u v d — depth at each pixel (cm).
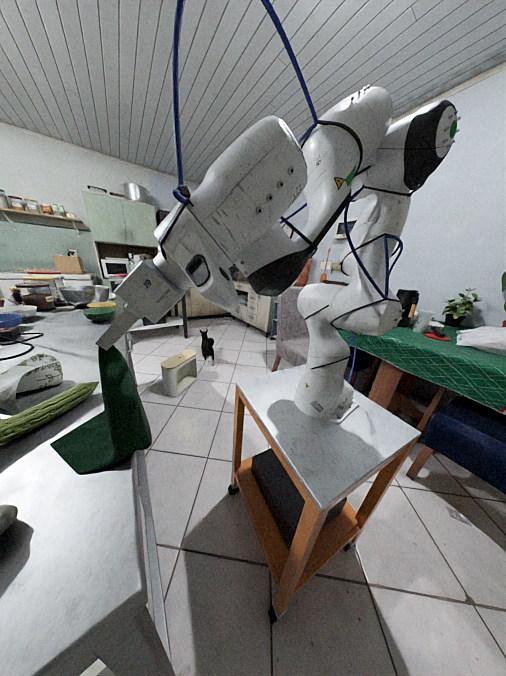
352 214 202.4
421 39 107.4
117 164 258.6
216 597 63.9
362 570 71.8
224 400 157.3
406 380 170.8
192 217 17.5
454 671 54.4
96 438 28.1
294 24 104.5
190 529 79.8
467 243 139.2
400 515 89.1
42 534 18.3
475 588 69.4
